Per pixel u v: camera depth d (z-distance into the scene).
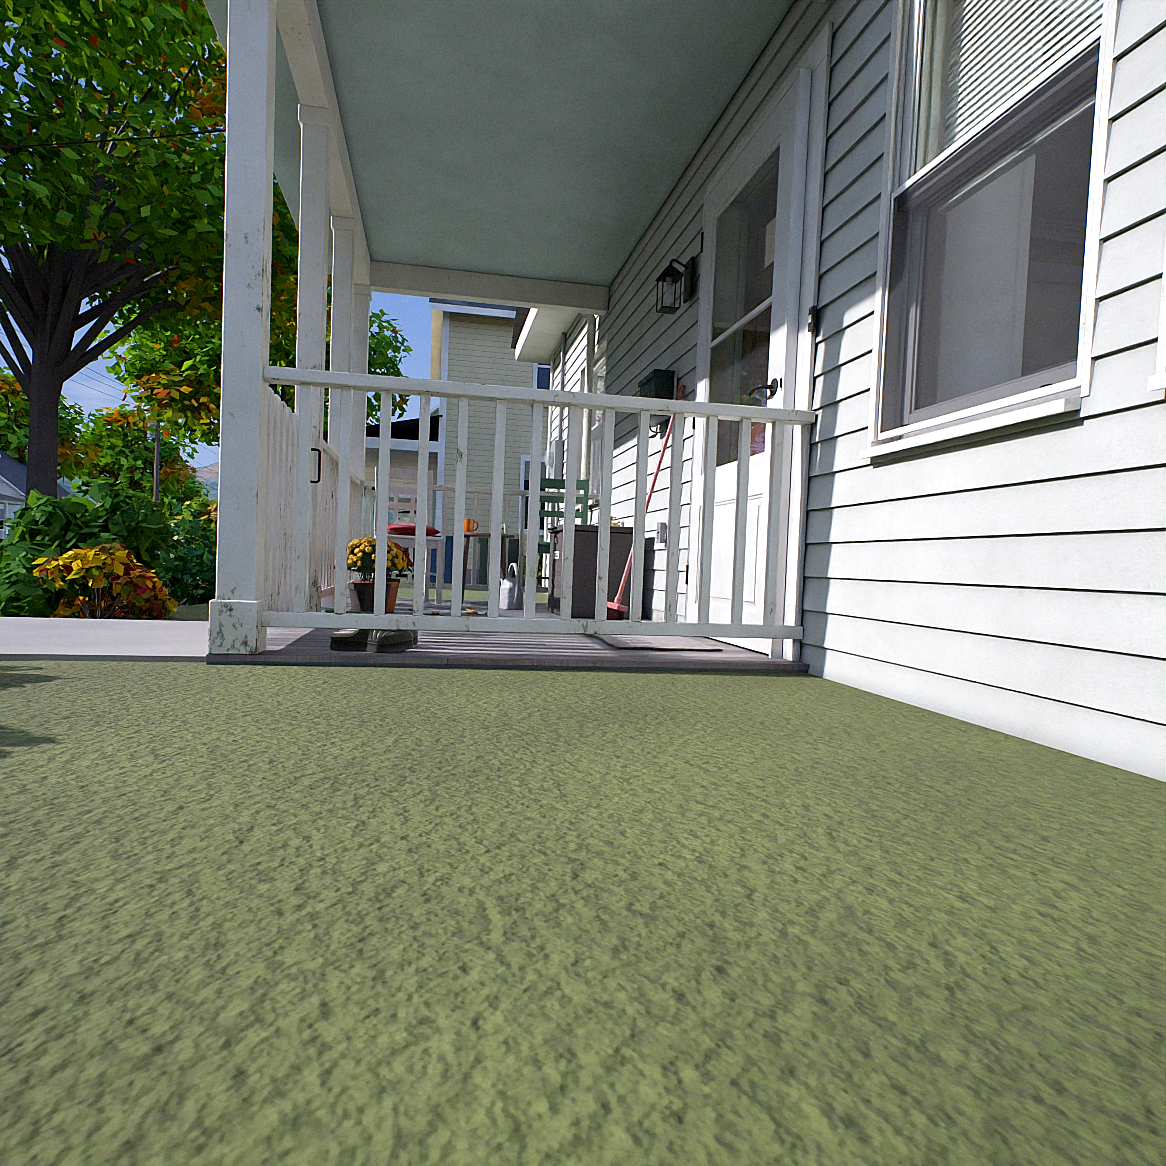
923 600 2.023
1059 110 1.664
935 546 1.987
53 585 3.576
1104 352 1.503
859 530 2.330
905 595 2.101
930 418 2.042
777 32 3.070
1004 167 1.816
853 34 2.484
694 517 3.606
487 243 5.195
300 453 2.337
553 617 4.384
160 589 3.766
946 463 1.955
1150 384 1.367
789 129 2.768
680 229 4.193
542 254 5.340
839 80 2.562
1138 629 1.414
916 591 2.057
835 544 2.478
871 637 2.251
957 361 1.946
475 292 5.724
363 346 5.596
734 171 3.274
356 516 5.623
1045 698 1.624
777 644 2.753
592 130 3.808
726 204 3.369
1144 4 1.465
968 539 1.870
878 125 2.332
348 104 3.683
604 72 3.364
